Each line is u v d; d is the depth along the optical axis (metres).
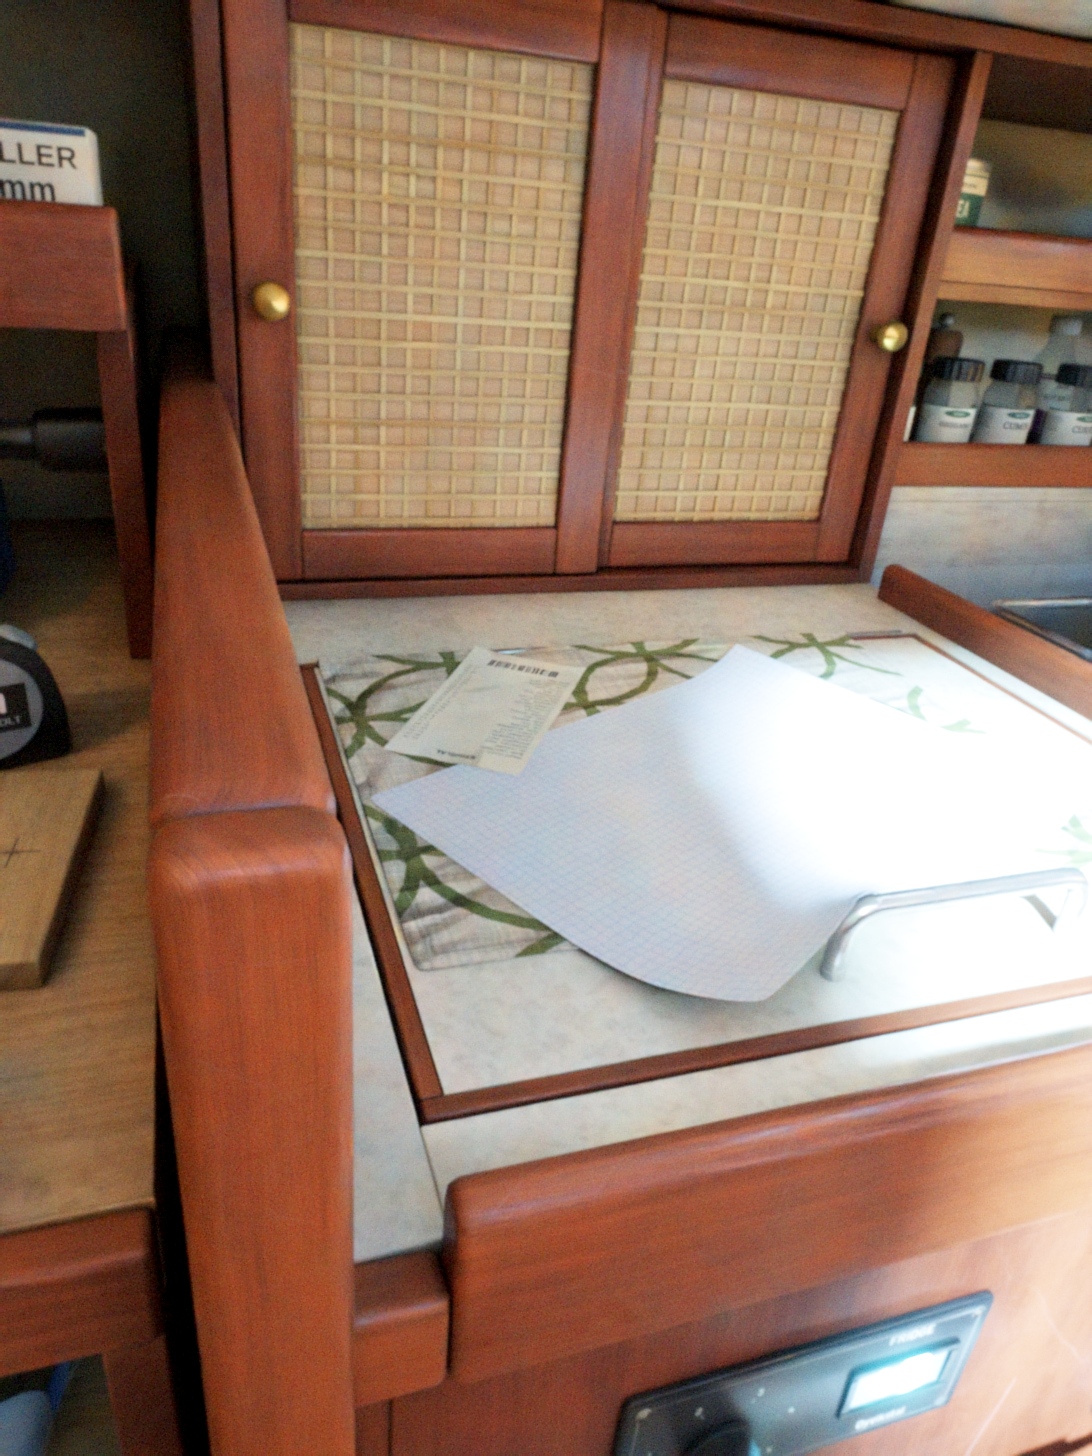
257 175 0.566
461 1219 0.244
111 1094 0.326
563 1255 0.258
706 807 0.478
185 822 0.182
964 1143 0.294
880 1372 0.374
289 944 0.183
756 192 0.675
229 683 0.234
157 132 0.780
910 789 0.510
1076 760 0.560
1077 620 0.966
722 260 0.689
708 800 0.484
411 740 0.514
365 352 0.633
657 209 0.660
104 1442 0.525
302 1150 0.207
